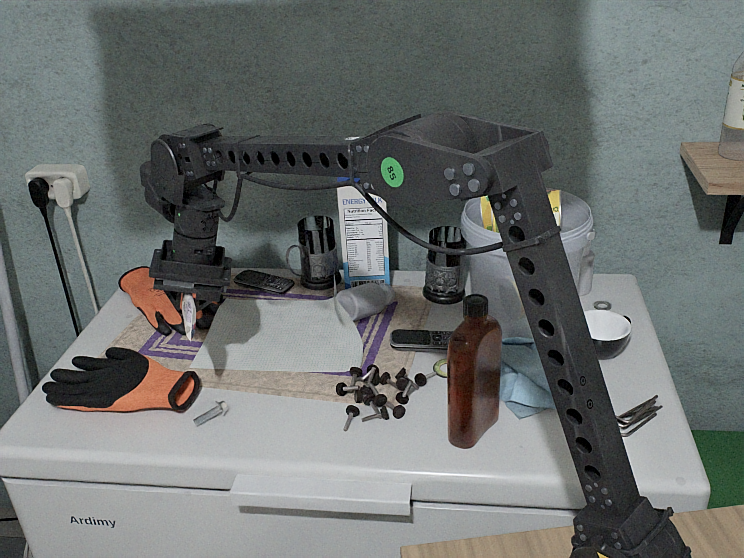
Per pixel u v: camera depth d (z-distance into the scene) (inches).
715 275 59.72
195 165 35.25
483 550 34.08
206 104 58.17
